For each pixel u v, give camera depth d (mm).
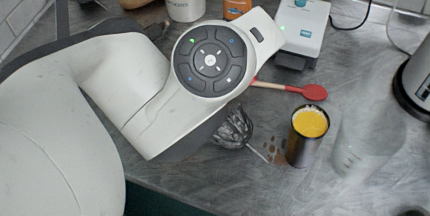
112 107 393
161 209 1053
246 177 732
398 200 668
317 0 892
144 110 382
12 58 988
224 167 749
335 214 666
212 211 717
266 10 1027
